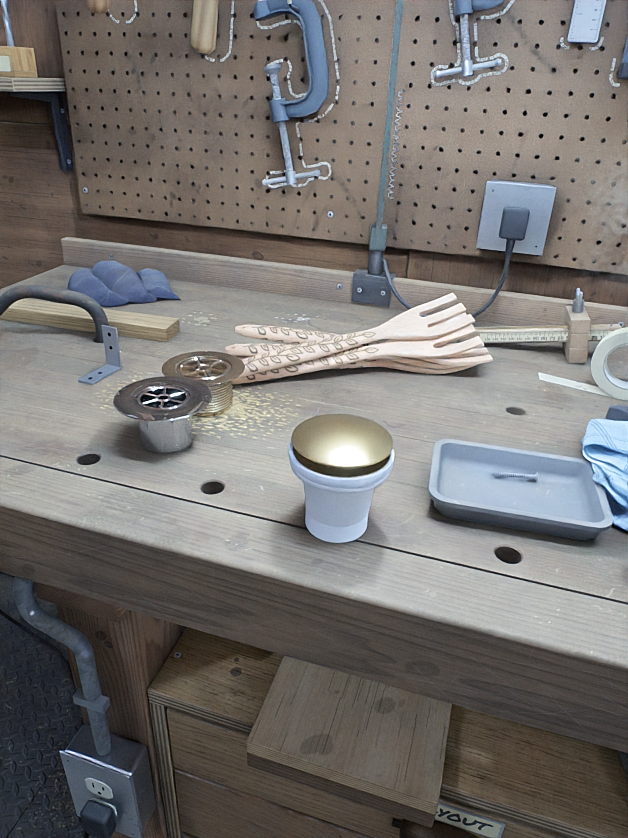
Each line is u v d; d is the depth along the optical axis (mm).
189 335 805
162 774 706
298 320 871
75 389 658
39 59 979
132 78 924
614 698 383
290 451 440
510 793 555
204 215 990
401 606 405
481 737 603
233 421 609
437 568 437
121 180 1006
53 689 1326
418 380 712
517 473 533
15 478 512
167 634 664
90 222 1086
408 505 501
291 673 639
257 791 661
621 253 830
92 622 602
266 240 1002
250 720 610
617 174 790
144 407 530
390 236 915
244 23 843
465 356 727
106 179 1013
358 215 915
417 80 811
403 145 875
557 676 389
